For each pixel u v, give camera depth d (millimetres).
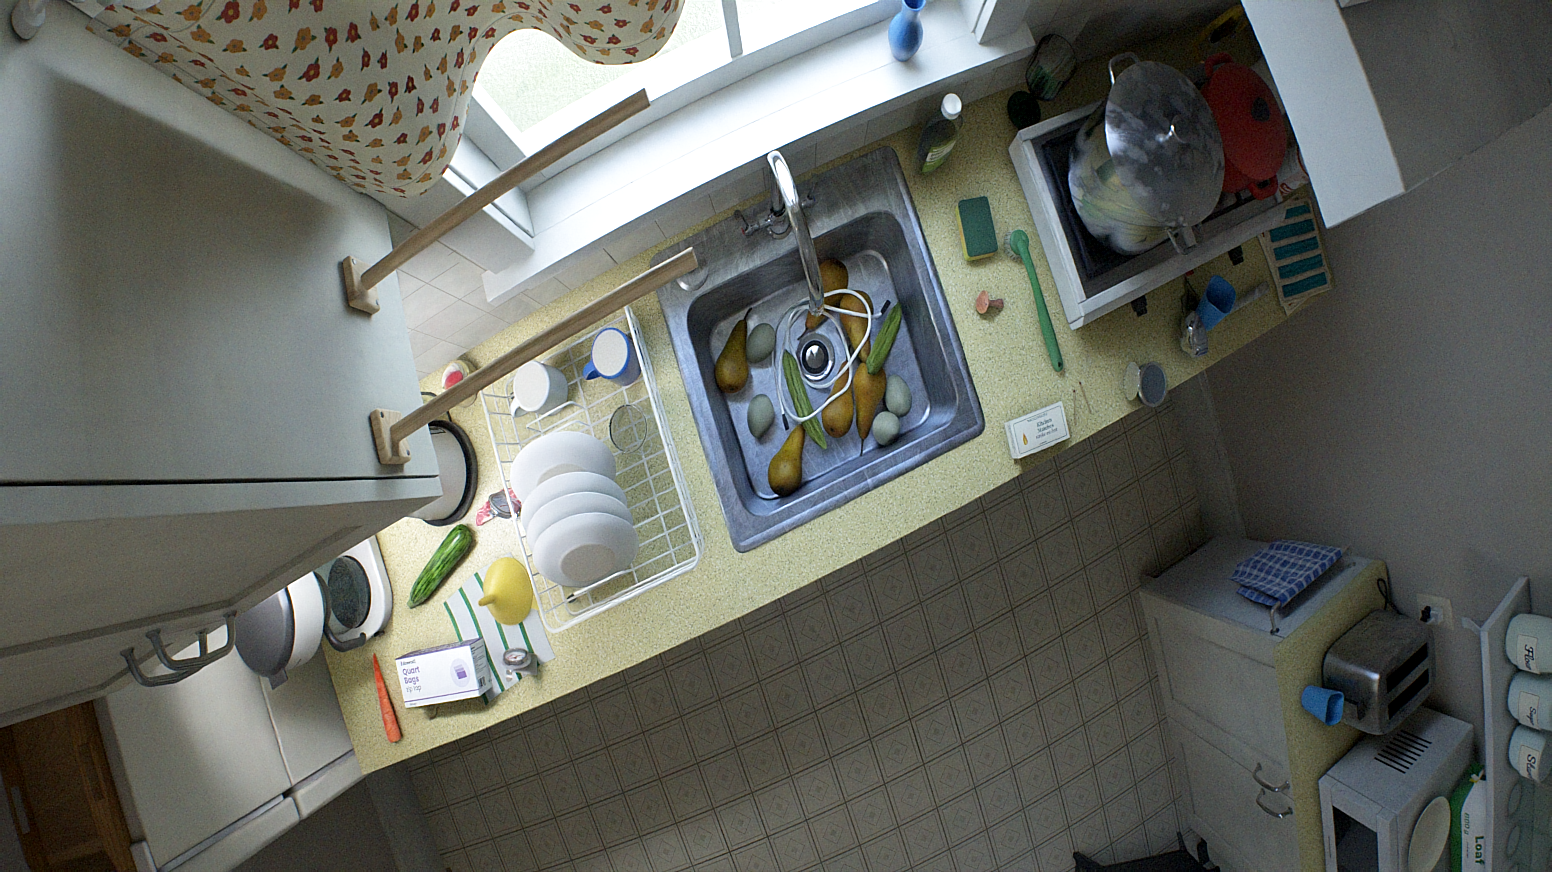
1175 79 912
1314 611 1263
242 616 873
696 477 1214
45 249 206
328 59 366
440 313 1013
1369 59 401
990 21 925
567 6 492
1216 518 2013
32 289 195
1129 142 905
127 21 239
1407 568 1161
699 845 2078
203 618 554
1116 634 2100
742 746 2091
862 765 2088
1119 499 2116
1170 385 1218
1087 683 2094
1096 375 1219
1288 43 477
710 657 2102
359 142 457
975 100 1238
